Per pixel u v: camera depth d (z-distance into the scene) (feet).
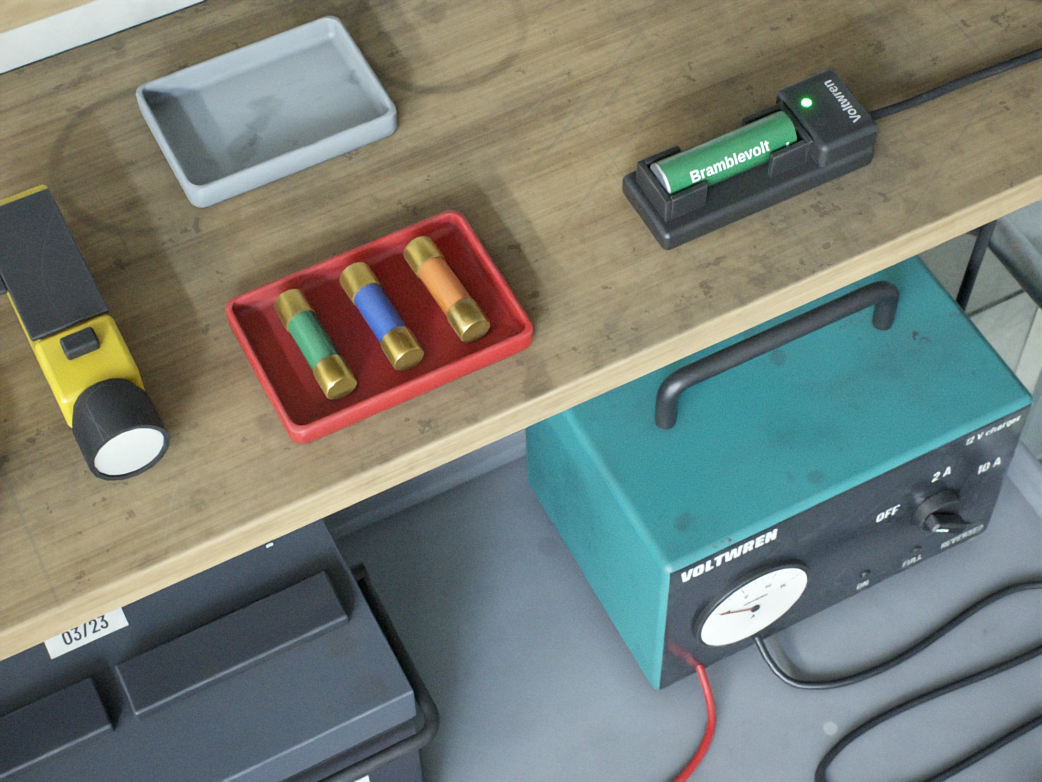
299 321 2.594
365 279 2.628
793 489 3.464
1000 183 2.780
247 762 3.042
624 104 2.877
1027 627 3.882
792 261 2.708
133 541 2.473
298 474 2.525
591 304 2.672
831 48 2.932
